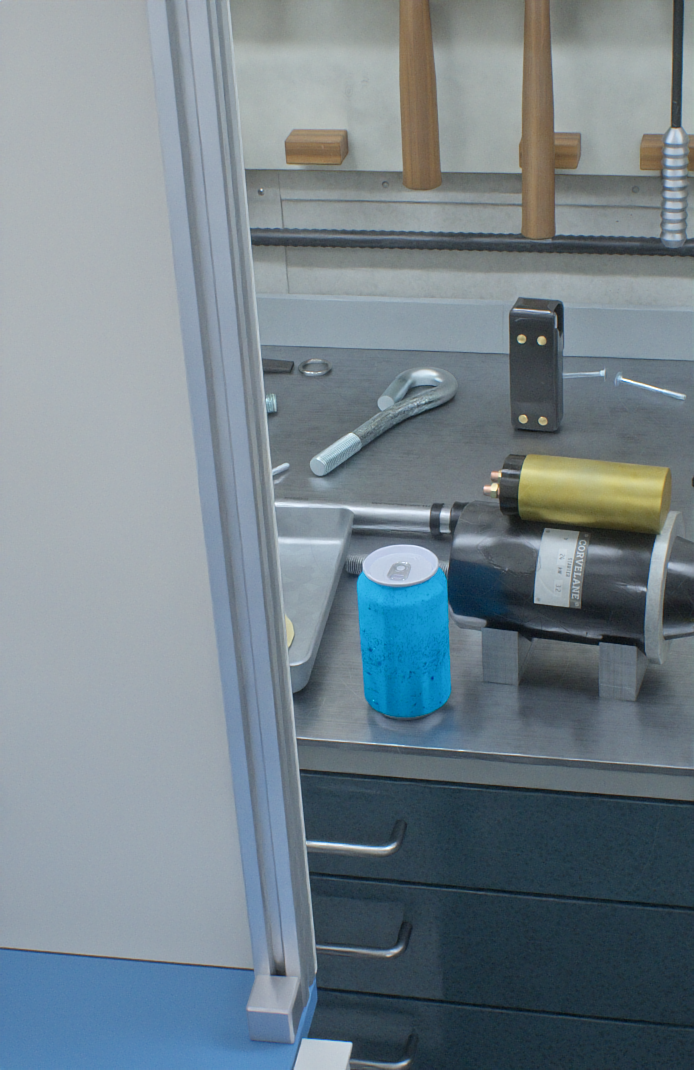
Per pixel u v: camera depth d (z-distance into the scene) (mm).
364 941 1568
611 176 1899
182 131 886
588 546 1427
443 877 1515
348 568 1631
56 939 1205
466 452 1811
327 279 2025
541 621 1445
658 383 1910
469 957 1552
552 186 1825
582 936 1516
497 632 1463
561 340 1800
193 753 1109
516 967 1547
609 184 1903
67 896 1184
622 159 1868
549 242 1928
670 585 1414
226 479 984
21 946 1214
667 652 1467
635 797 1442
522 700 1466
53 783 1139
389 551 1435
